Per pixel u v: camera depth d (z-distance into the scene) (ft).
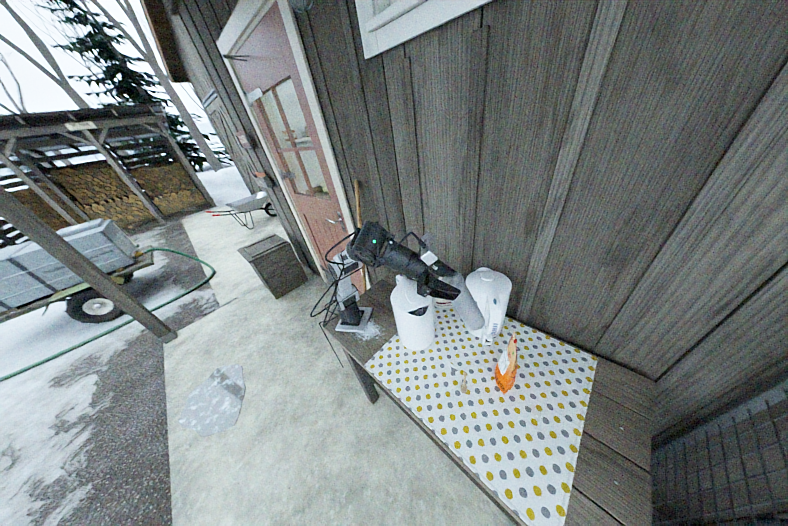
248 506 3.658
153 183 22.731
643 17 1.219
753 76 1.096
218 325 7.506
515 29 1.583
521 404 2.061
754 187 1.249
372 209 3.979
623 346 2.181
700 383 1.897
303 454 4.136
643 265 1.759
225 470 4.113
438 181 2.696
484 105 1.954
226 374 5.832
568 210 1.920
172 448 4.559
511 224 2.337
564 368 2.266
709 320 1.657
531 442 1.827
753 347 1.570
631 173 1.549
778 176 1.183
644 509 1.464
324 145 3.858
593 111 1.513
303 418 4.657
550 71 1.569
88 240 8.199
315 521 3.404
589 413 1.931
